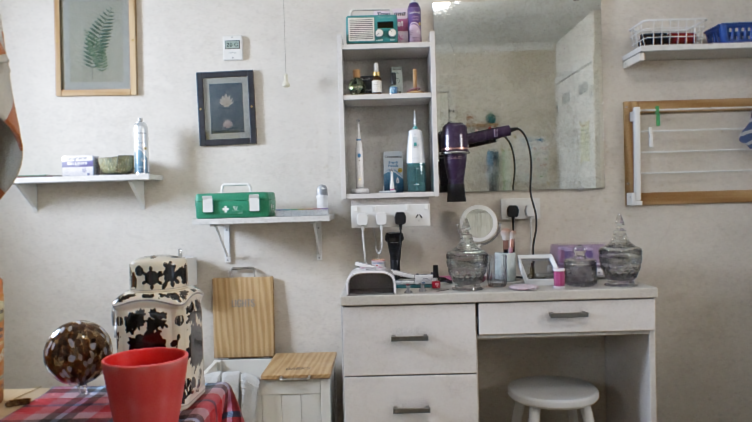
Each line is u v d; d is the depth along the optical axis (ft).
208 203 7.116
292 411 6.871
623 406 7.283
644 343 6.641
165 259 3.106
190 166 7.888
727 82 7.795
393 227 7.873
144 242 7.911
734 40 7.277
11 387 7.963
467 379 6.481
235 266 7.904
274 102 7.862
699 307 7.848
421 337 6.380
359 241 7.881
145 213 7.905
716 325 7.850
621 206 7.837
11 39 7.885
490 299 6.431
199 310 3.243
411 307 6.474
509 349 7.884
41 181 7.413
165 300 3.020
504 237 7.106
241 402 6.759
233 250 7.901
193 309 3.156
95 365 3.251
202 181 7.890
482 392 7.898
